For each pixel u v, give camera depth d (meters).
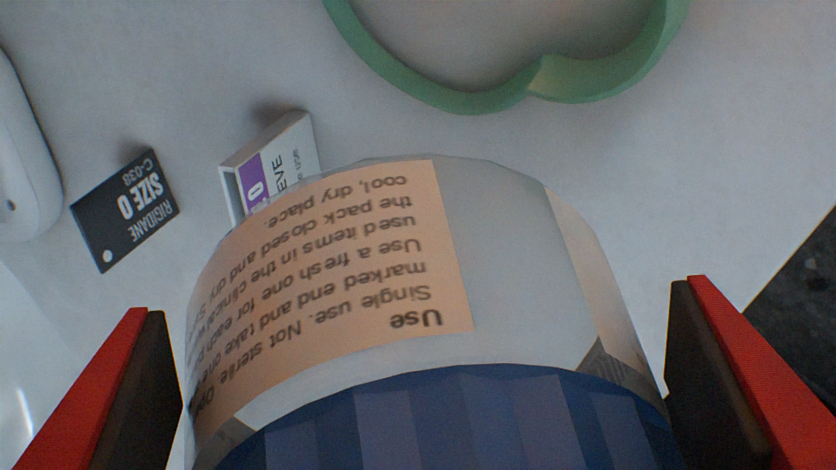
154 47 0.268
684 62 0.200
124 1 0.265
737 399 0.095
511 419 0.096
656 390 0.114
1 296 0.674
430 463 0.092
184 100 0.273
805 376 1.252
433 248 0.110
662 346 0.240
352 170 0.121
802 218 0.205
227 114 0.268
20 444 0.708
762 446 0.088
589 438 0.097
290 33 0.244
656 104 0.208
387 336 0.101
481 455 0.091
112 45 0.276
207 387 0.113
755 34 0.189
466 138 0.235
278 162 0.245
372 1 0.228
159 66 0.271
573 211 0.130
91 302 0.349
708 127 0.205
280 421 0.099
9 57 0.301
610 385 0.105
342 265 0.110
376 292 0.106
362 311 0.104
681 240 0.222
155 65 0.272
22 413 0.710
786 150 0.199
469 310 0.104
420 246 0.111
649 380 0.114
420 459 0.092
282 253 0.115
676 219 0.220
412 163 0.121
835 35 0.182
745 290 0.220
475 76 0.225
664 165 0.214
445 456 0.092
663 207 0.220
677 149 0.211
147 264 0.320
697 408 0.106
